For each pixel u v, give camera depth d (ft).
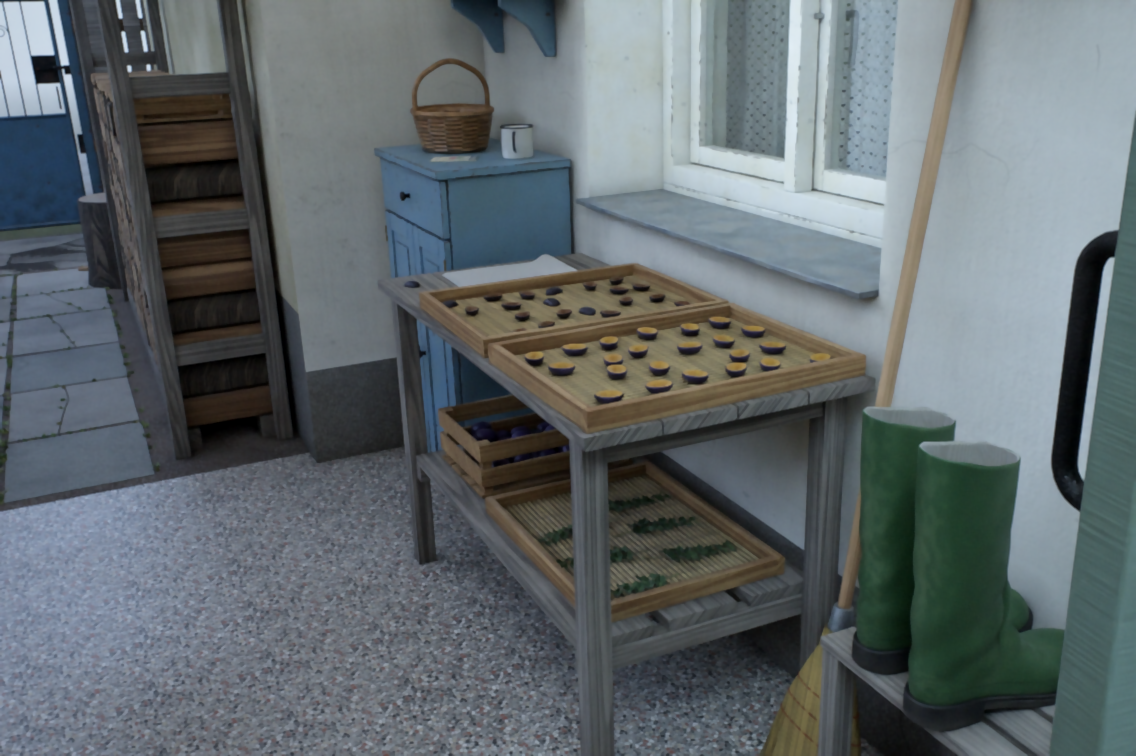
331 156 10.324
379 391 11.213
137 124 10.623
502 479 7.900
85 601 8.687
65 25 22.174
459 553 9.219
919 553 4.383
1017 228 5.001
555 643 7.881
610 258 8.876
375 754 6.787
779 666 7.526
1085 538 1.192
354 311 10.855
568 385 5.923
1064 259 4.794
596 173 9.003
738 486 7.640
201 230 10.849
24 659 7.940
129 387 13.592
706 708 7.109
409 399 8.587
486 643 7.911
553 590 6.651
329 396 11.002
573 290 7.860
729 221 7.864
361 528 9.724
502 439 8.456
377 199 10.627
